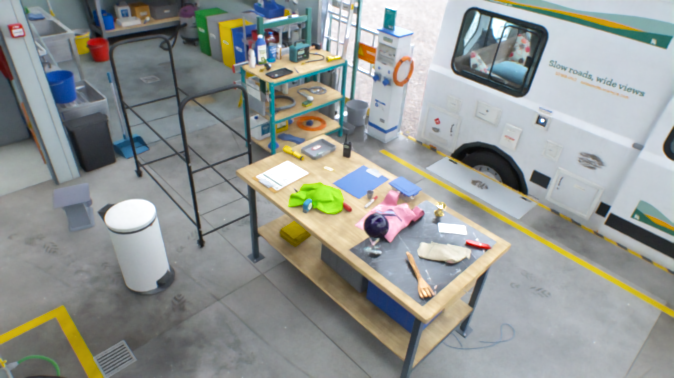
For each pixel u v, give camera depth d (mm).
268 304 3116
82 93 4907
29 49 3412
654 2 3271
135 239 2841
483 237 2604
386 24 4430
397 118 4955
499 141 4450
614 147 3693
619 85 3553
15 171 4163
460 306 2876
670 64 3284
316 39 5498
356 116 5151
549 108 3994
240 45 5989
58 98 4454
